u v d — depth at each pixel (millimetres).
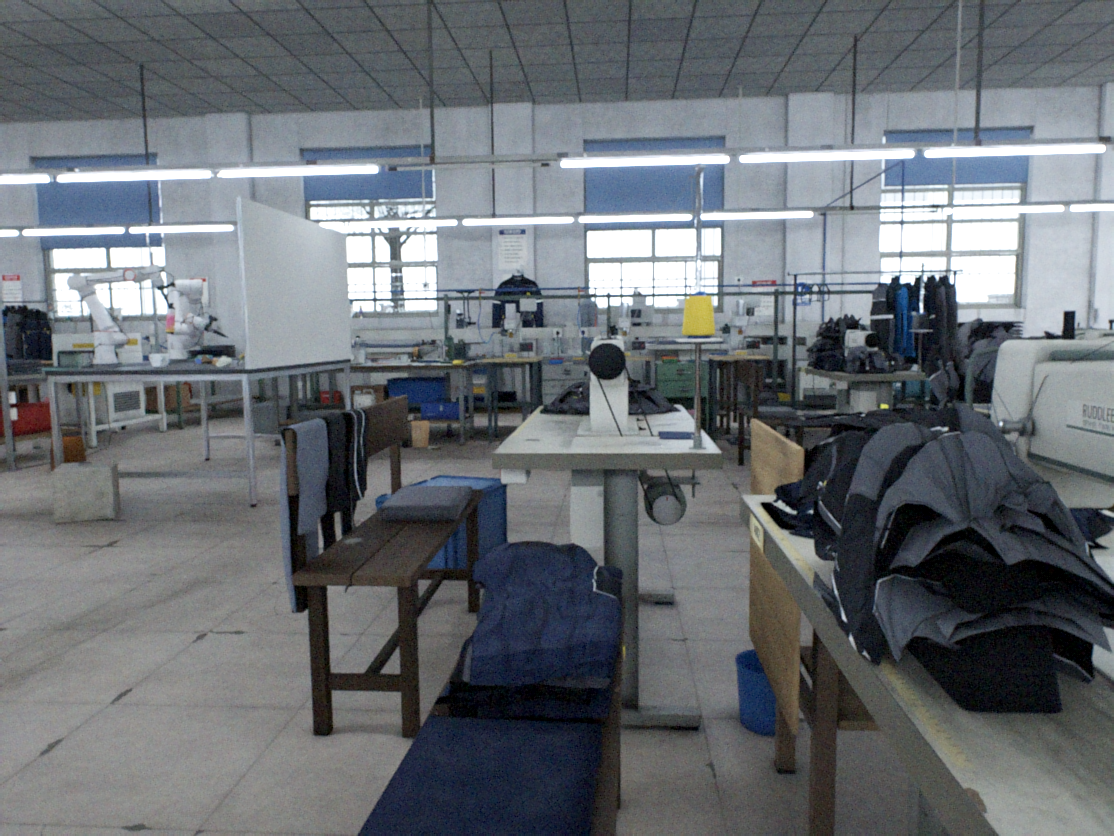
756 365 5189
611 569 1729
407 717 2087
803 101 10334
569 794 961
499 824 904
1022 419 872
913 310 7086
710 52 8804
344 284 6468
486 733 1109
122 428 9130
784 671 1549
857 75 9673
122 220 11348
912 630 618
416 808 936
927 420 764
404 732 2092
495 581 1495
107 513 4659
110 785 1891
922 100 10338
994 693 612
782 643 1567
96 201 11348
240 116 10898
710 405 7832
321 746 2057
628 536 2113
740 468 6081
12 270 11492
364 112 10887
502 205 10759
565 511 4705
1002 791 510
